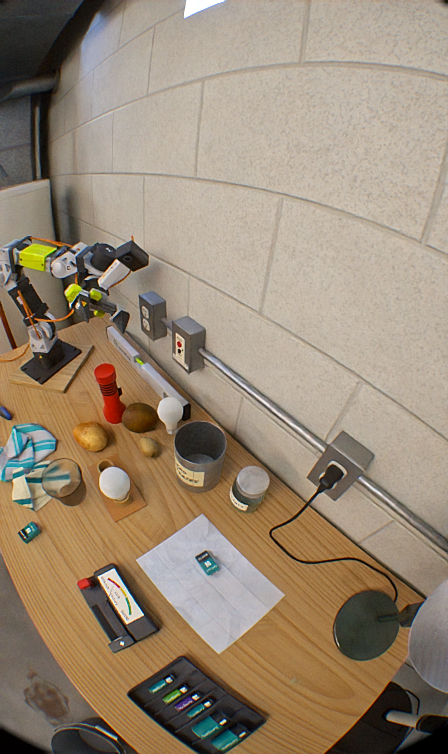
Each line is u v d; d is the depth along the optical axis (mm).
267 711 216
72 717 391
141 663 279
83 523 471
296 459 552
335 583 415
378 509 422
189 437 580
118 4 297
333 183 283
